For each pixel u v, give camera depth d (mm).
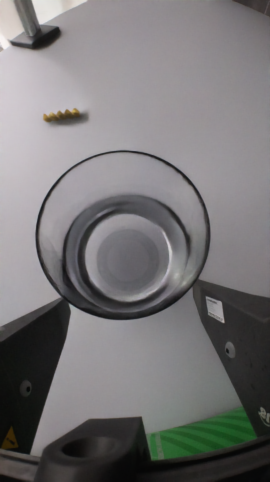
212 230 177
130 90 220
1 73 245
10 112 221
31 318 79
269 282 164
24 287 171
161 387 148
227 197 184
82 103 217
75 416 144
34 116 216
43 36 251
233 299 68
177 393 146
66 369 154
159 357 154
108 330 161
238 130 202
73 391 149
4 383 55
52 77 233
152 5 287
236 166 192
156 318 162
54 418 143
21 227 184
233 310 65
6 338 61
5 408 52
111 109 213
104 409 145
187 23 264
